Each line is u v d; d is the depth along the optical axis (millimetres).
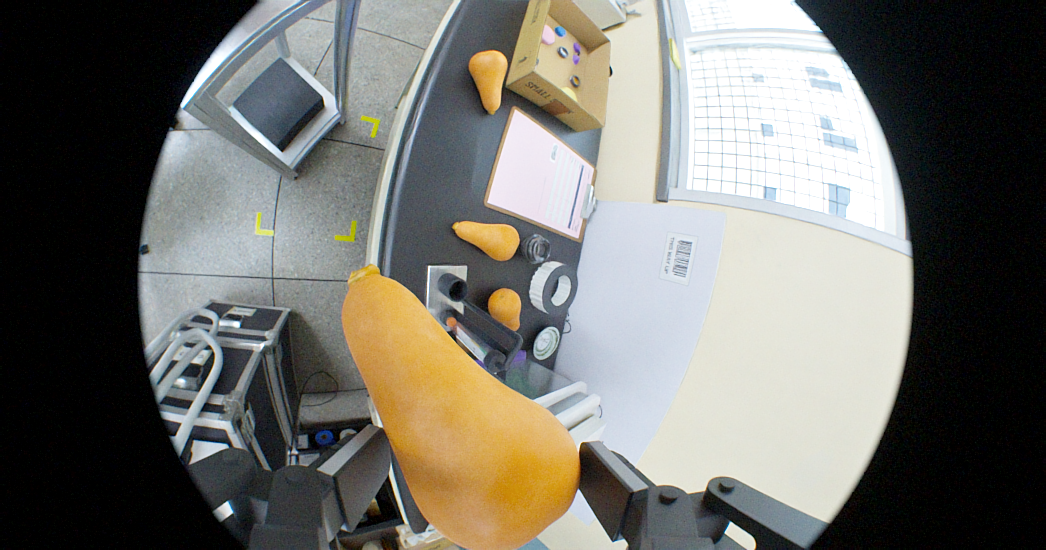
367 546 416
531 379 650
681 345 475
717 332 476
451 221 387
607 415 607
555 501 50
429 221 361
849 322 195
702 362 499
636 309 572
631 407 555
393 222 324
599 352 648
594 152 592
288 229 696
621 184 700
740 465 348
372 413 993
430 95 292
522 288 537
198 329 220
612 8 514
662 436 548
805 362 281
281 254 694
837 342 217
